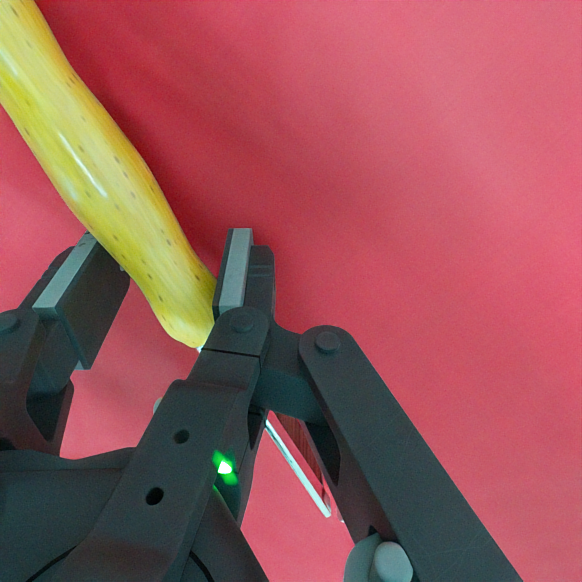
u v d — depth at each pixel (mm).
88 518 64
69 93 105
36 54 103
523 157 130
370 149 131
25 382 86
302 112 128
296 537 181
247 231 124
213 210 139
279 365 90
